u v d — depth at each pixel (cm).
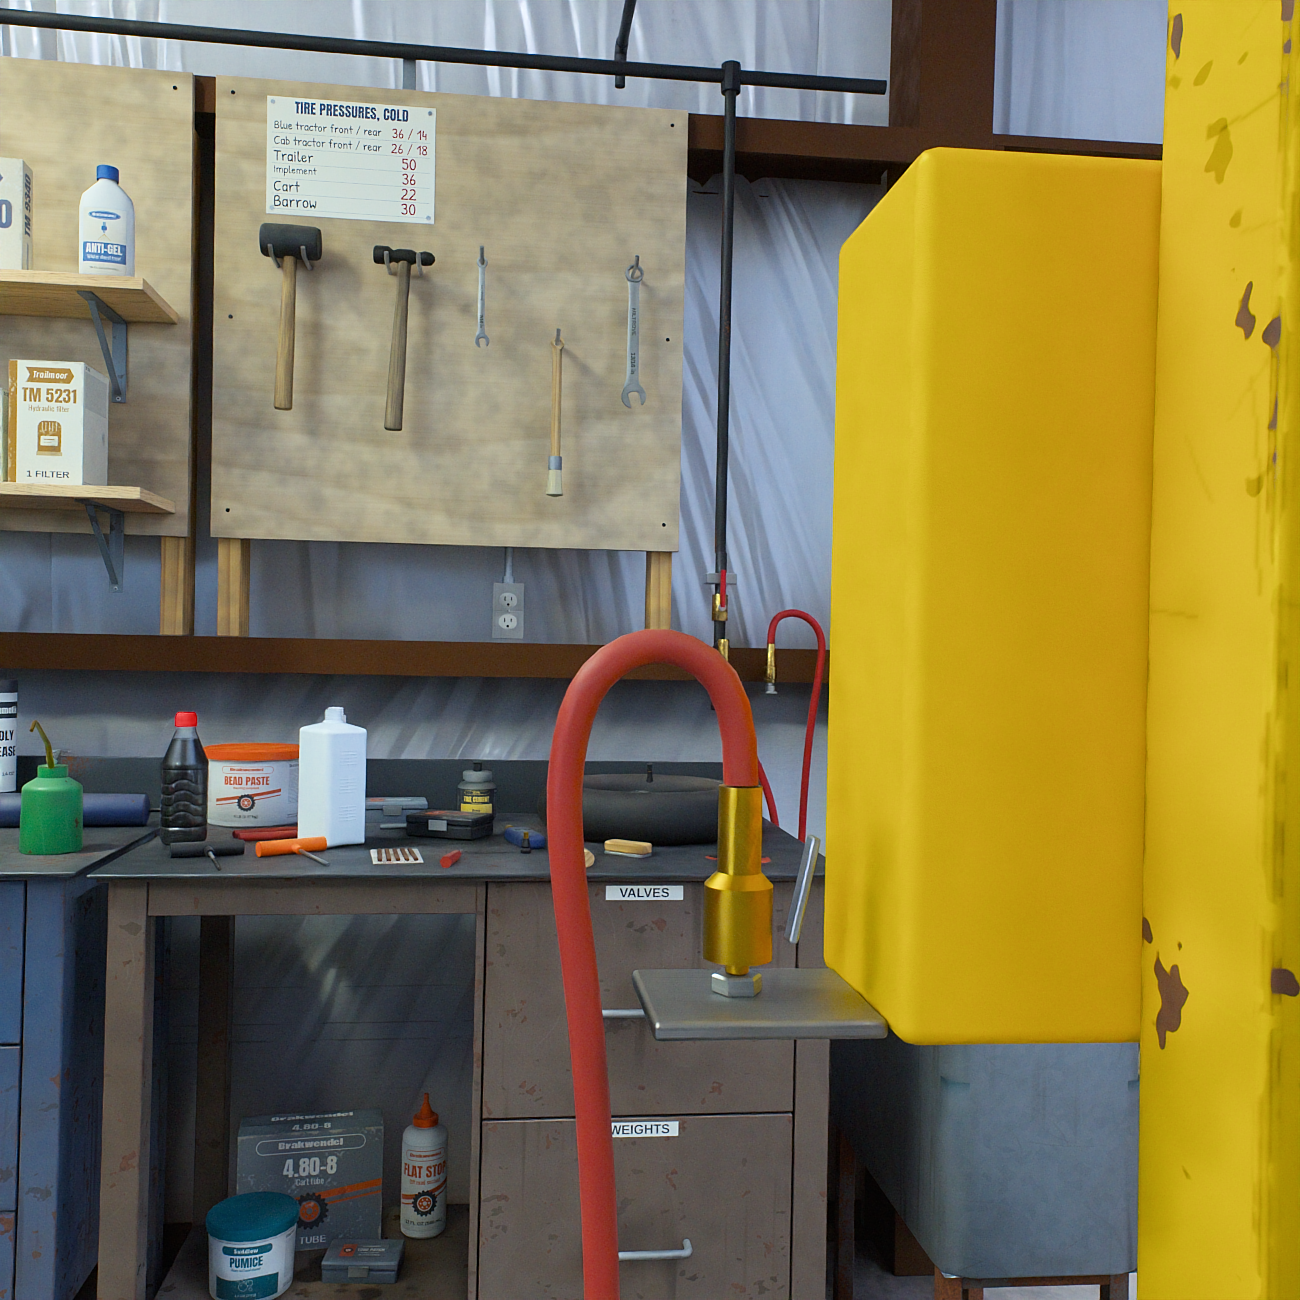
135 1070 166.4
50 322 220.1
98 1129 200.0
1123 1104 175.7
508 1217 172.3
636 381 227.9
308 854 176.7
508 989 172.0
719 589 232.2
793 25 258.2
